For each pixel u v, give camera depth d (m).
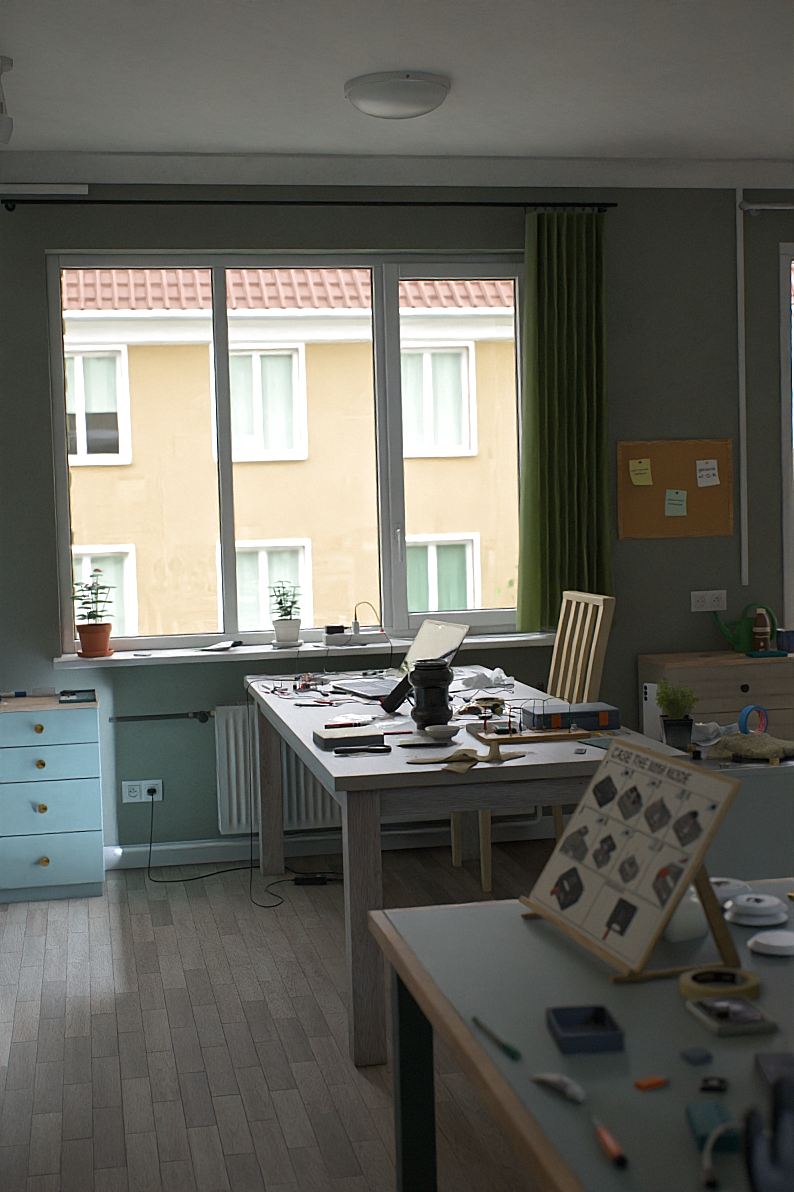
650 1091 1.884
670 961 2.389
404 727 4.718
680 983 2.239
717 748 4.401
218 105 5.335
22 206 6.043
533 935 2.547
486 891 5.731
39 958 5.060
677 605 6.629
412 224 6.330
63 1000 4.632
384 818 6.304
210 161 6.102
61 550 6.263
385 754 4.243
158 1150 3.556
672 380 6.571
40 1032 4.361
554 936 2.538
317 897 5.719
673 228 6.536
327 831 6.395
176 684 6.253
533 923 2.617
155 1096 3.875
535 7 4.336
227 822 6.186
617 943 2.360
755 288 6.617
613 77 5.112
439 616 6.545
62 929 5.392
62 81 4.970
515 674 6.513
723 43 4.748
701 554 6.637
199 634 6.413
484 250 6.422
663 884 2.333
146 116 5.462
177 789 6.277
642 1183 1.638
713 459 6.614
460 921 2.641
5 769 5.694
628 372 6.533
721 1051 2.009
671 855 2.355
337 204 6.161
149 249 6.147
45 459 6.111
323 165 6.196
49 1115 3.774
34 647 6.142
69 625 6.285
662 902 2.310
